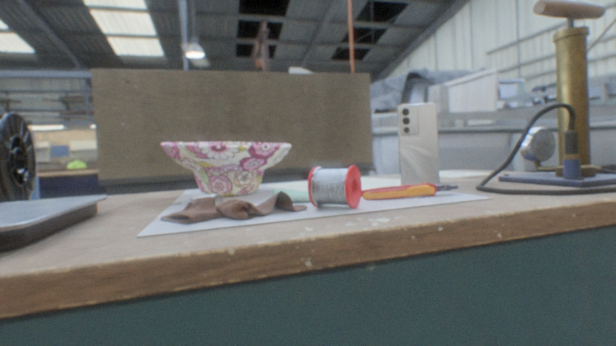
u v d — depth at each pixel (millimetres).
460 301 375
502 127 3180
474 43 9831
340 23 10823
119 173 1830
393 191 508
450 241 359
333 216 409
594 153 3503
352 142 2211
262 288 313
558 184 572
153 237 347
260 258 302
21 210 400
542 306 409
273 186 833
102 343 277
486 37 9378
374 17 10882
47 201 492
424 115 627
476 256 381
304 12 10219
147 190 1897
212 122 1963
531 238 403
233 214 403
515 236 383
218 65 13054
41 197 4615
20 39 10084
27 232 332
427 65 12052
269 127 2056
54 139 12183
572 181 549
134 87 1846
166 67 12778
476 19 9693
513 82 6634
